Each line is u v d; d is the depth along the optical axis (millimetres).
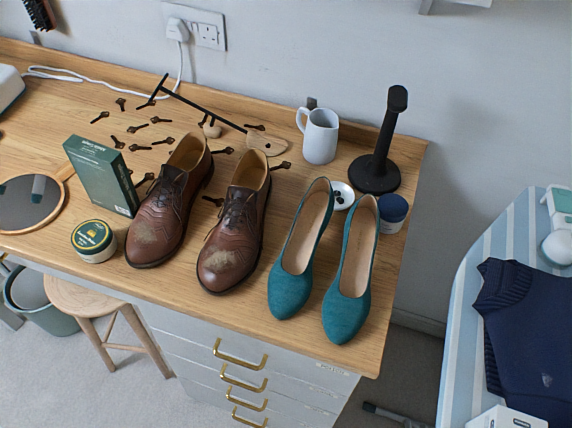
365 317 739
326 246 849
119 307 1064
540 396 630
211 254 781
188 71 1060
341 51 886
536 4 709
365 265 784
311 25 864
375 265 827
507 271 752
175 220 823
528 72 796
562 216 806
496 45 778
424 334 1649
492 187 1028
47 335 1606
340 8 819
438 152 1001
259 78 1006
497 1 724
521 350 669
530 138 897
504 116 879
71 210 883
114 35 1050
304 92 995
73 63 1126
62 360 1553
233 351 868
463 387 673
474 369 690
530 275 739
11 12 1102
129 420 1443
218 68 1023
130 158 973
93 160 758
